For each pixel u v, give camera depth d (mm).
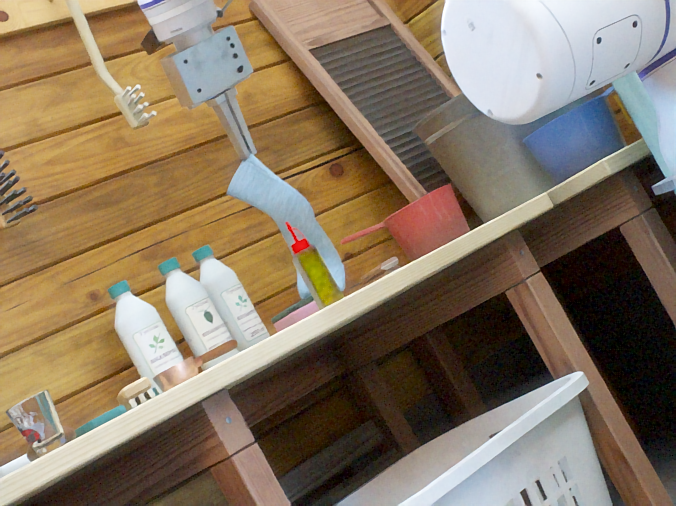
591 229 2331
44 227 2227
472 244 2099
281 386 2364
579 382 2060
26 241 2196
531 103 1488
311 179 2641
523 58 1470
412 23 2998
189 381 1680
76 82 2381
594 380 2205
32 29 2356
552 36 1447
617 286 2892
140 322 2150
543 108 1488
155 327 2160
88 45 2354
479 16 1496
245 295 2310
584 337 2968
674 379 2877
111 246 2293
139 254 2322
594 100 2281
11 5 2331
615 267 2879
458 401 2595
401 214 2175
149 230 2355
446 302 2299
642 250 2287
